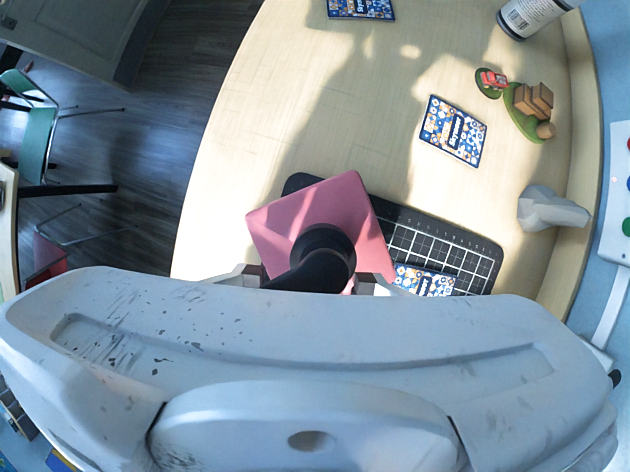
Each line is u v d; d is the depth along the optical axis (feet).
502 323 0.224
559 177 0.903
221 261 0.982
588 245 0.722
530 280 0.983
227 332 0.201
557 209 0.696
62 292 0.188
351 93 0.883
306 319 0.234
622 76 0.389
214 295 0.259
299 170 0.929
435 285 0.961
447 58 0.844
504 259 0.969
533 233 0.949
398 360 0.181
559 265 0.884
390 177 0.928
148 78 3.555
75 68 2.034
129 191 3.871
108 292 0.222
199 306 0.234
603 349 0.478
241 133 0.910
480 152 0.891
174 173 3.826
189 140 3.746
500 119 0.877
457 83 0.861
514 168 0.908
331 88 0.881
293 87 0.882
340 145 0.914
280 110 0.896
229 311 0.233
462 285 0.975
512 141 0.890
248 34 0.843
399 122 0.896
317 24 0.835
